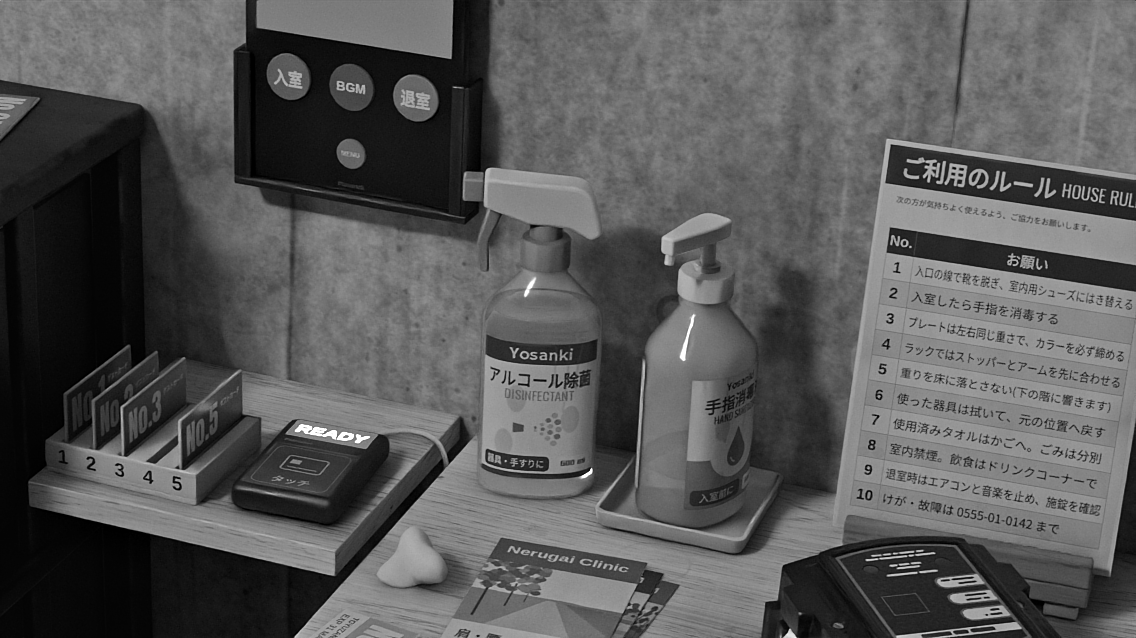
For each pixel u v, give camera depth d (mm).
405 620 1608
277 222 1865
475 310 1836
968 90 1648
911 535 1650
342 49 1768
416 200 1793
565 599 1634
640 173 1750
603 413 1831
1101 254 1619
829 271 1729
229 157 1858
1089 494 1641
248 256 1885
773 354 1767
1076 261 1624
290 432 1785
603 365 1817
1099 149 1633
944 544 1546
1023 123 1643
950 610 1474
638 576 1664
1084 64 1615
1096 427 1634
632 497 1763
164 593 2032
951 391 1656
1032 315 1636
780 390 1776
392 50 1755
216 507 1729
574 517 1739
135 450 1748
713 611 1635
